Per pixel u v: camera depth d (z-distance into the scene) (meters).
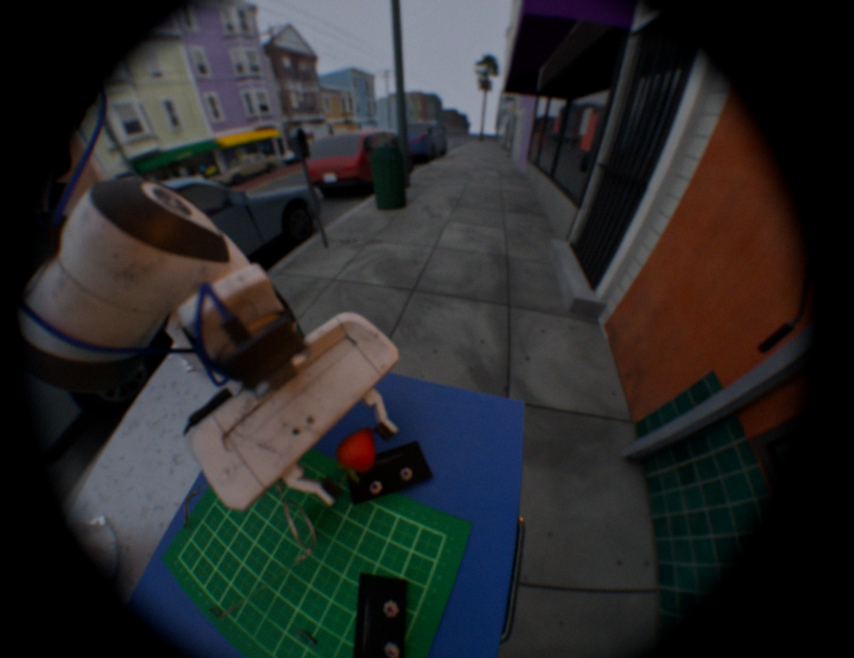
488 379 1.419
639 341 1.212
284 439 0.157
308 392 0.179
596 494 0.889
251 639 0.107
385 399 0.294
